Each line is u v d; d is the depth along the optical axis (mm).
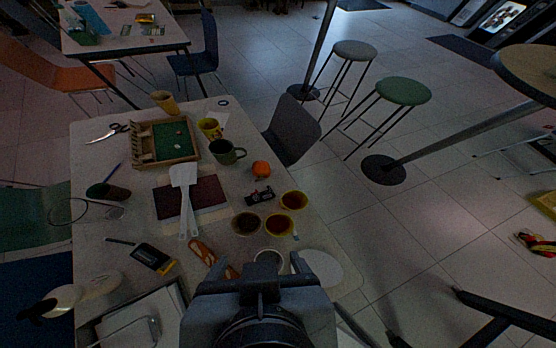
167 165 609
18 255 1019
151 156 596
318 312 113
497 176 1581
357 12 3542
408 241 1221
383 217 1300
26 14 1175
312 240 518
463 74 2519
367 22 3300
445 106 2082
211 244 493
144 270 450
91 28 1001
